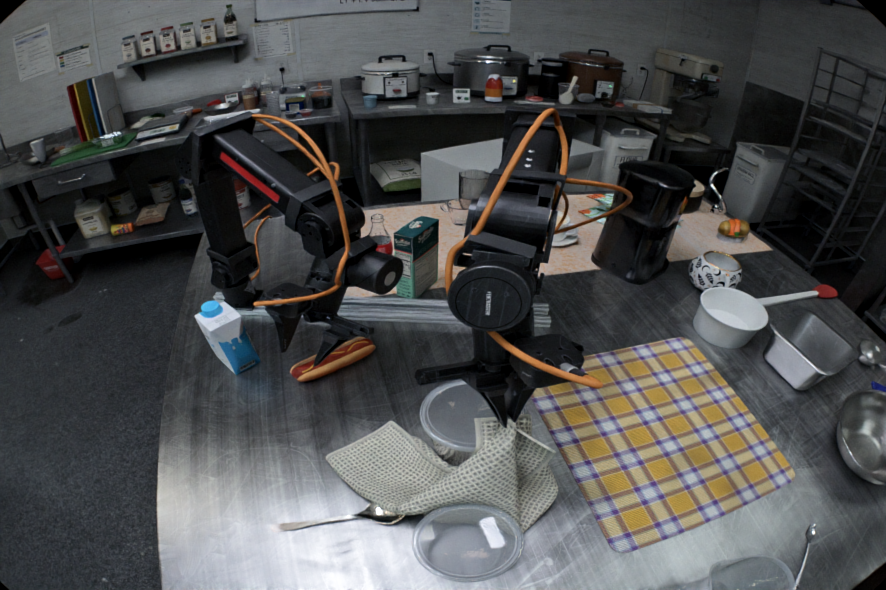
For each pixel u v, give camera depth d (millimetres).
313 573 476
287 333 676
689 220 1257
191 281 979
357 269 593
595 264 1039
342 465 608
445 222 1190
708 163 3620
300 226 570
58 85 1917
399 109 2083
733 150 3460
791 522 496
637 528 527
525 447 512
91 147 1902
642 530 524
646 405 711
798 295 947
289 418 688
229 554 485
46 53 1706
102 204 2241
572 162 1962
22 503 1134
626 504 562
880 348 801
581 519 549
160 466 591
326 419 690
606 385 749
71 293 2230
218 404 702
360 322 876
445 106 2142
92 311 2102
